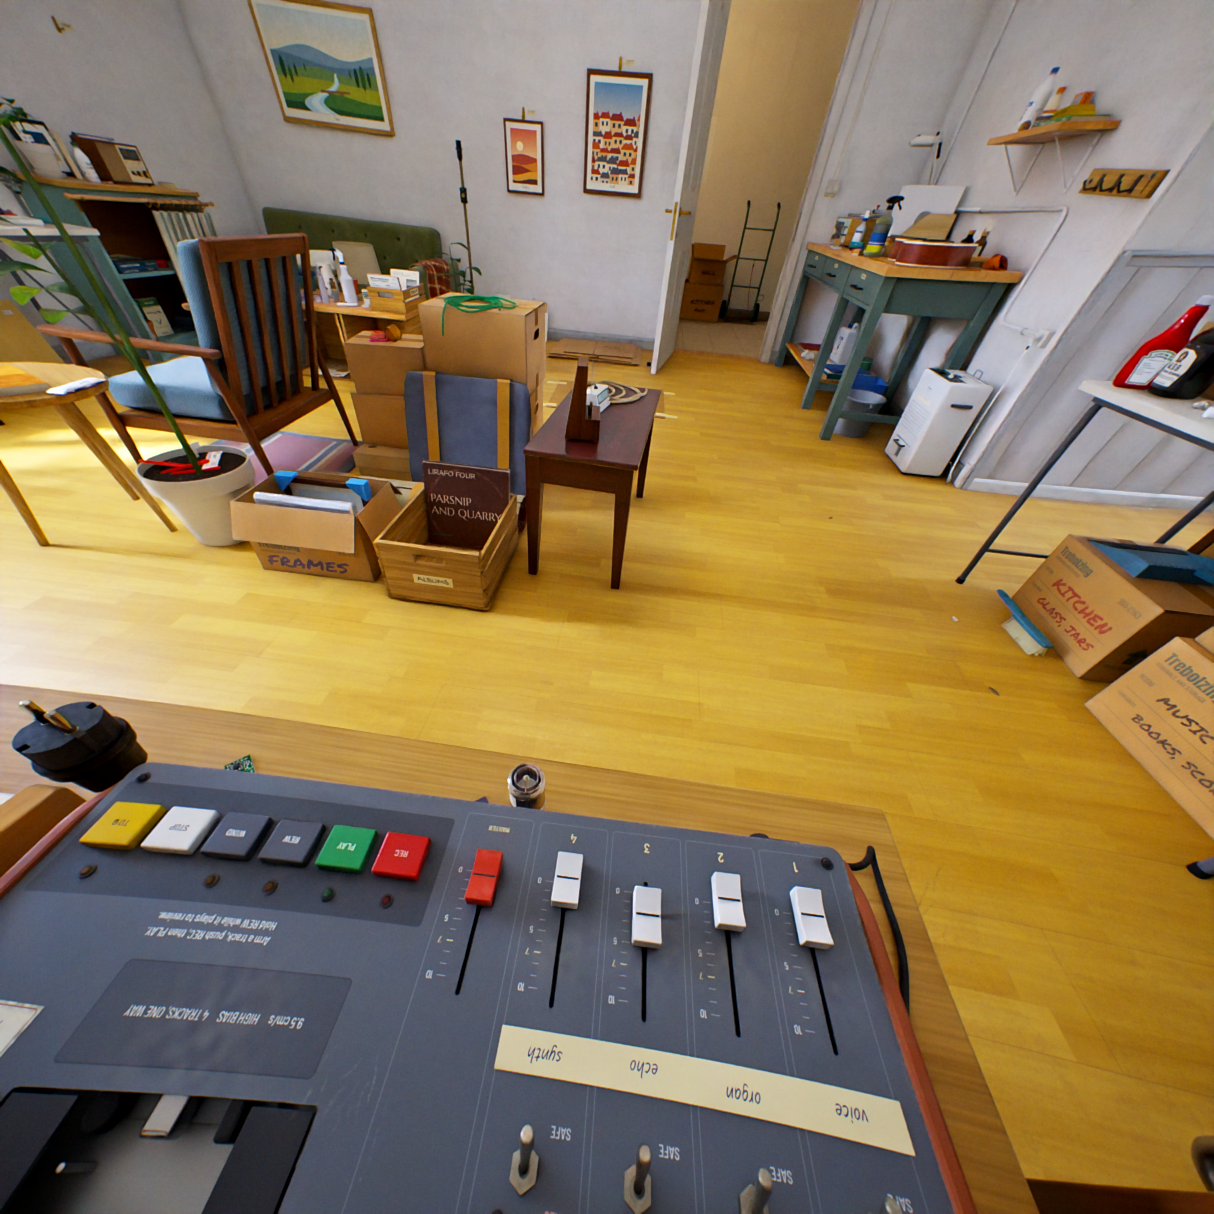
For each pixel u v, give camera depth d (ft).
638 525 6.779
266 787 0.924
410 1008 0.695
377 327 11.103
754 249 18.469
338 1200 0.577
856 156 11.552
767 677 4.759
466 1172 0.594
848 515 7.442
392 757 1.228
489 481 5.492
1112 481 8.117
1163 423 4.085
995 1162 0.793
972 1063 0.871
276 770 1.181
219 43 11.860
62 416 5.508
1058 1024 2.887
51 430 7.738
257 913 0.771
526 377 6.097
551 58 11.169
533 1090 0.643
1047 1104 2.643
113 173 9.793
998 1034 2.821
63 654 4.414
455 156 12.410
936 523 7.439
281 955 0.733
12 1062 0.652
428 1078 0.646
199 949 0.735
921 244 7.753
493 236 13.363
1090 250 6.781
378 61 11.538
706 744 4.126
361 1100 0.630
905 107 11.031
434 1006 0.698
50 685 4.160
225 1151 0.649
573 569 5.895
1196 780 3.939
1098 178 6.811
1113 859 3.638
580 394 4.605
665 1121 0.632
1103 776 4.169
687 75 11.065
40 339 9.378
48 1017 0.682
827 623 5.445
